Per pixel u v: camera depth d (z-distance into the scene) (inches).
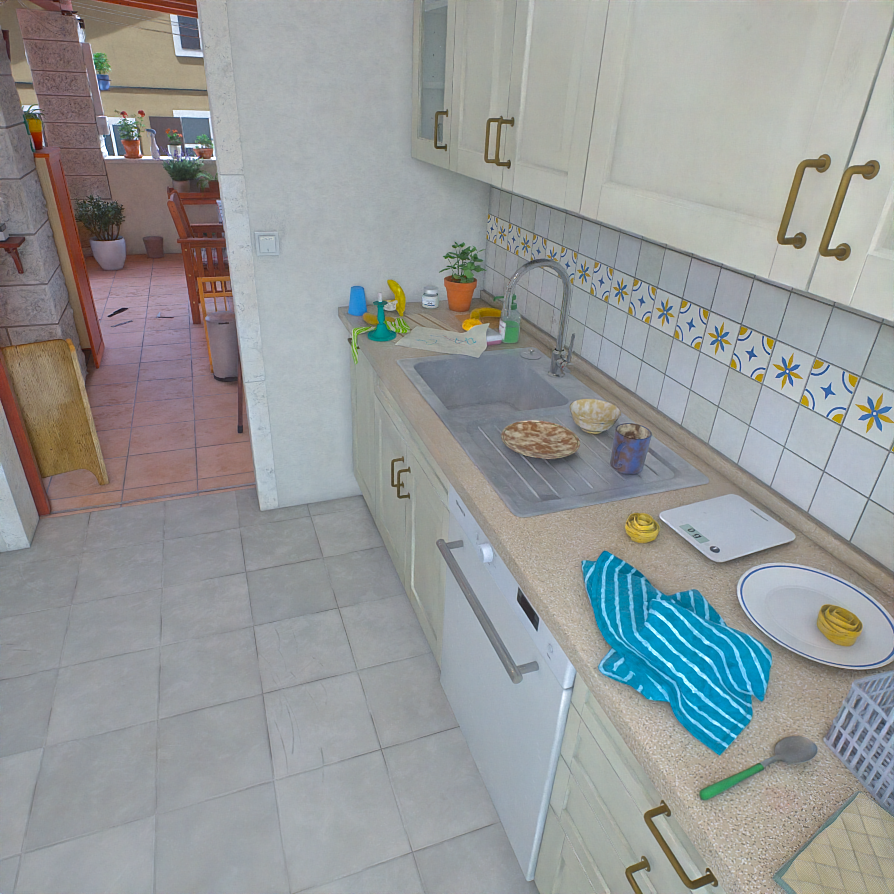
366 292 99.07
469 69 69.54
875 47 28.98
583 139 51.24
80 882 59.04
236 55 79.04
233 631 86.67
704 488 56.68
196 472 121.21
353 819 65.15
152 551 100.55
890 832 29.86
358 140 88.36
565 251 79.84
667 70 41.52
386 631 87.84
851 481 47.05
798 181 31.93
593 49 48.46
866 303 30.98
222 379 157.61
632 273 67.91
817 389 48.67
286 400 103.08
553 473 58.06
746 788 32.00
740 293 54.51
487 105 66.61
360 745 72.49
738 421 56.64
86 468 113.12
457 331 90.50
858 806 30.93
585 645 39.88
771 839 29.83
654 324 65.62
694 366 60.93
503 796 59.55
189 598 91.81
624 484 56.92
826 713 36.16
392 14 82.61
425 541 75.17
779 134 34.32
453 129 75.76
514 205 91.02
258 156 85.12
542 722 48.79
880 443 44.53
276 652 83.80
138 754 70.40
